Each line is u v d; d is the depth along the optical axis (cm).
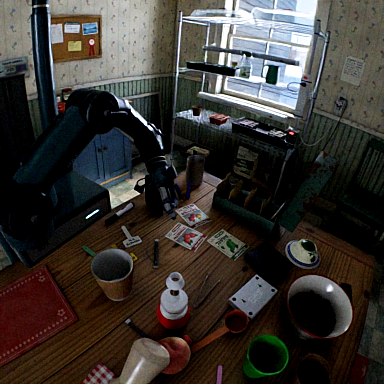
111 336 46.6
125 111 50.0
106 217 80.3
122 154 217.9
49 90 53.0
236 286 61.6
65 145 38.6
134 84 239.0
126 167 227.8
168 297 46.2
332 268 67.5
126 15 191.5
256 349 42.3
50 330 44.2
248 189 241.2
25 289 51.6
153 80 256.5
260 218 78.0
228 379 40.6
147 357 32.9
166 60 257.9
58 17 145.2
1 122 46.1
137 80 239.4
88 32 172.3
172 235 76.0
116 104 45.8
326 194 209.6
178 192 94.6
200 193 97.3
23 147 54.0
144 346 34.5
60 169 38.8
